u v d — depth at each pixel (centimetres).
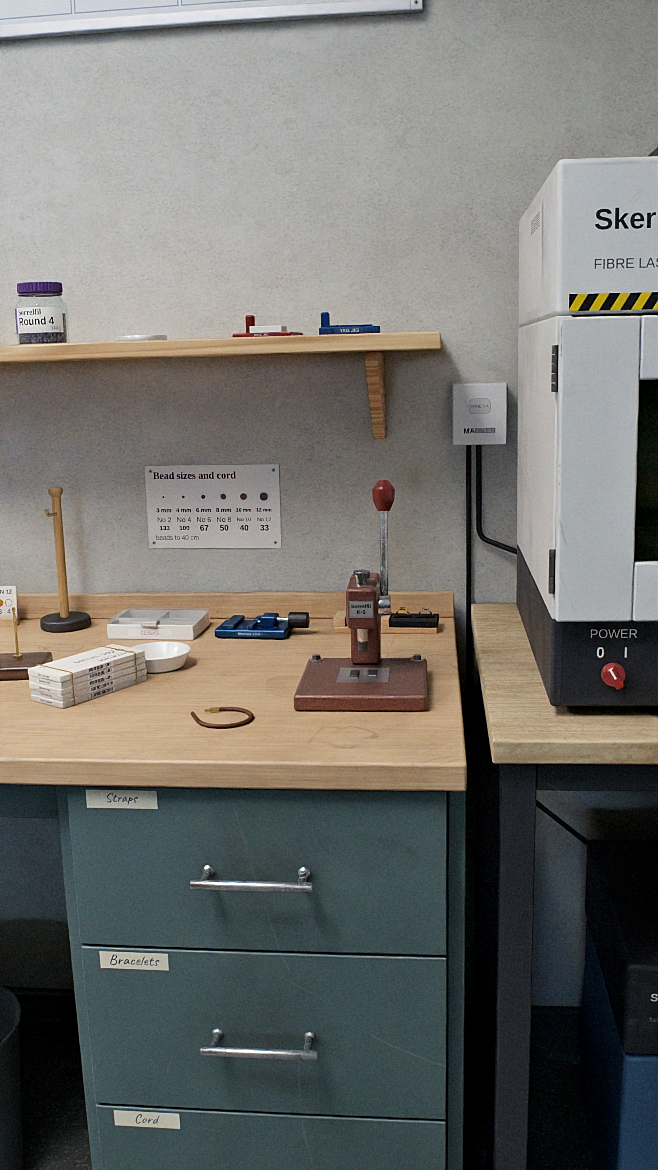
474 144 151.8
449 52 149.6
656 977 122.6
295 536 166.3
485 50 149.1
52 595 168.6
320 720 118.5
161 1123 118.3
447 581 165.4
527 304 132.4
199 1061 116.1
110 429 165.8
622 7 146.1
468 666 166.7
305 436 163.0
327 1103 115.6
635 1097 126.4
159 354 138.7
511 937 110.9
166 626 154.3
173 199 157.6
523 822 108.2
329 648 147.9
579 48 147.7
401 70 150.7
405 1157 116.1
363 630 126.4
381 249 156.2
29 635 159.5
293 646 149.4
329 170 154.6
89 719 120.9
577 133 150.1
